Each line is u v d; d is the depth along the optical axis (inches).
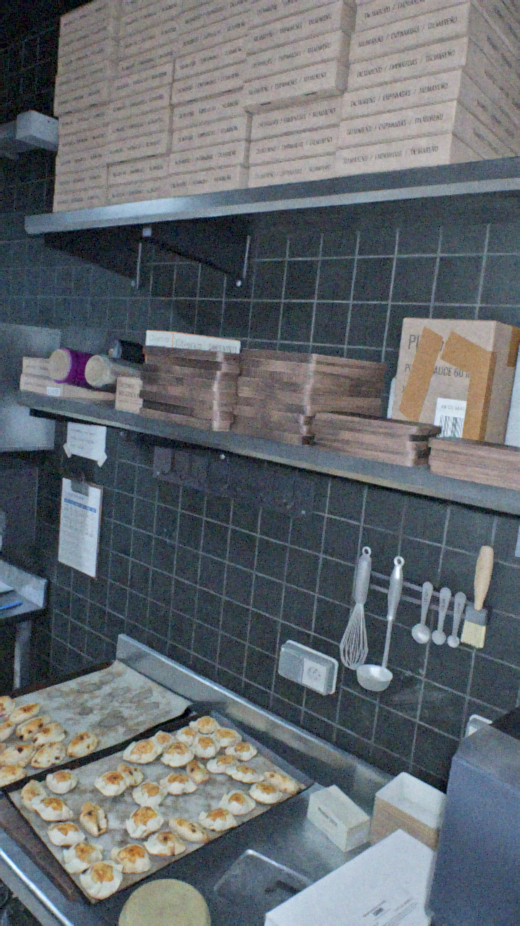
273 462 65.89
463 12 36.95
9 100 94.54
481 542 52.48
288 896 48.74
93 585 86.47
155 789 56.94
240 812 55.66
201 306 71.35
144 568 79.57
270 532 66.56
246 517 68.55
